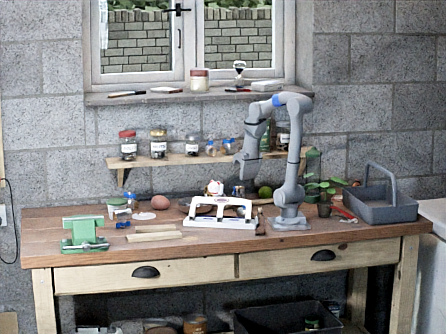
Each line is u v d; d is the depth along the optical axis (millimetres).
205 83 3316
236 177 3395
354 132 3490
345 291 3656
